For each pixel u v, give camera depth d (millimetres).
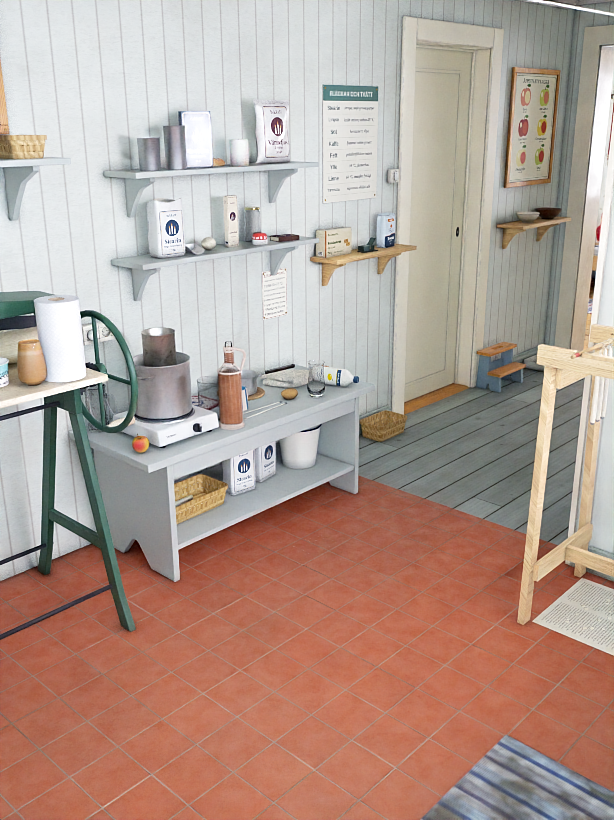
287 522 3507
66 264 2993
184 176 3287
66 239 2971
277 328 3863
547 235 5564
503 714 2361
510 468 4028
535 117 5097
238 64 3362
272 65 3493
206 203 3397
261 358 3830
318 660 2605
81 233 3010
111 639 2724
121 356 3256
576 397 5048
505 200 5079
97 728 2324
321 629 2764
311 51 3637
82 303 3076
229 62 3326
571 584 3017
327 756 2212
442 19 4250
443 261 4926
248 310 3702
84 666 2590
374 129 4048
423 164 4577
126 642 2707
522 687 2473
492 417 4723
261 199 3613
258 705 2408
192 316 3474
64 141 2884
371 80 3961
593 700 2415
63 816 2032
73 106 2880
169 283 3349
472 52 4674
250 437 3192
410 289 4745
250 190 3556
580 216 5453
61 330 2339
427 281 4851
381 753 2220
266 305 3776
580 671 2542
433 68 4455
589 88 5213
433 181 4678
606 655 2617
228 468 3401
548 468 4023
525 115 5009
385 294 4408
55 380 2384
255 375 3558
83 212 2997
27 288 2903
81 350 2405
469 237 4990
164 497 2968
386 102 4075
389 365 4576
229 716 2364
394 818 2014
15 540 3090
